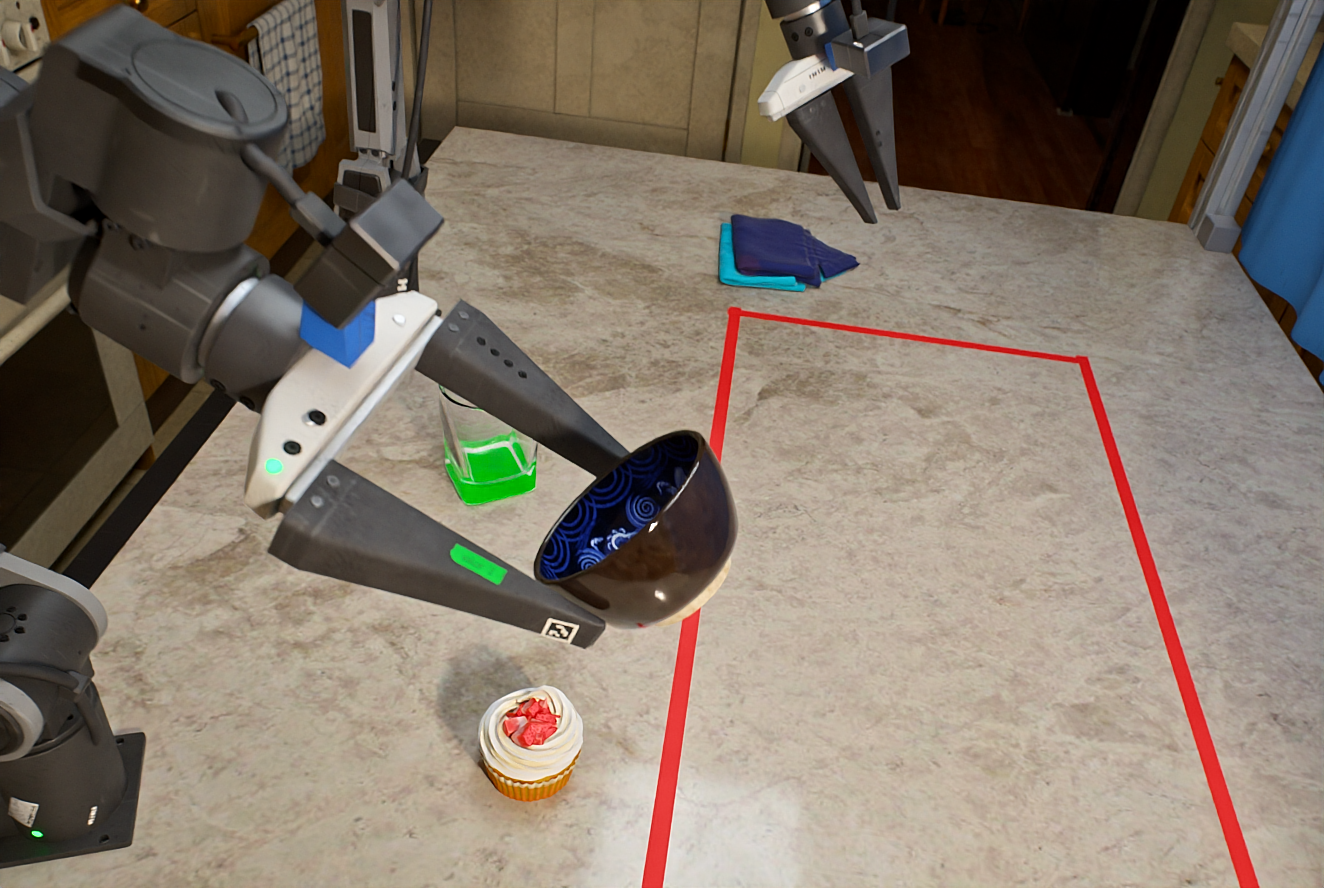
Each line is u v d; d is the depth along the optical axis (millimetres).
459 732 711
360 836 645
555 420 474
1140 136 2915
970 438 1030
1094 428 1063
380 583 388
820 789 700
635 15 2882
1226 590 889
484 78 3029
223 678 729
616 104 3033
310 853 634
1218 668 818
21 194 365
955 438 1028
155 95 354
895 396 1077
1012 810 700
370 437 951
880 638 812
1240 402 1125
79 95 357
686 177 1462
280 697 720
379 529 383
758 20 2830
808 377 1091
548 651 773
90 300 399
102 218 393
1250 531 954
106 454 1806
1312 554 936
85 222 399
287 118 387
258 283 412
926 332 1184
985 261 1337
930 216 1430
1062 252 1377
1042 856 675
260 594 792
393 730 707
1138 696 788
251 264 417
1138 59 2958
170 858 624
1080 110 4101
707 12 2849
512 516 885
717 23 2863
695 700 749
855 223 1392
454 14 2932
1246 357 1202
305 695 724
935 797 703
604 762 702
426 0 857
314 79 2351
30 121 363
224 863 624
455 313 481
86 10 1627
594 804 676
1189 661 821
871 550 890
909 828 683
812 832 674
